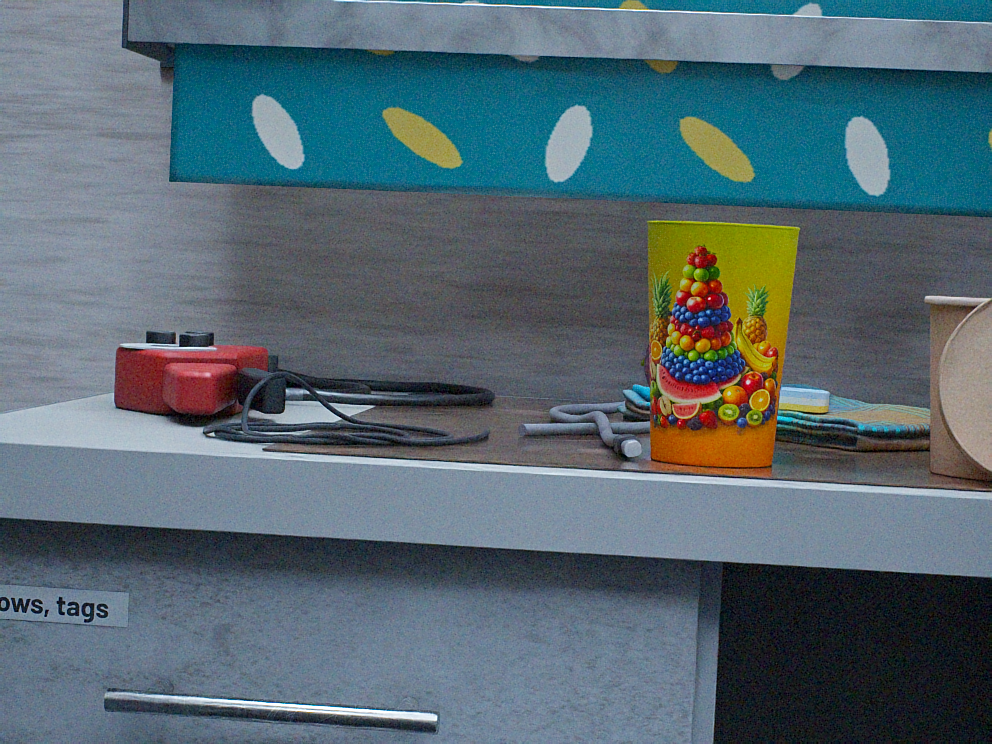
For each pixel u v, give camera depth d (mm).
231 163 1522
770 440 1148
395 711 1078
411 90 1507
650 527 1069
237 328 1698
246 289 1696
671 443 1141
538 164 1499
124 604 1132
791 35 1463
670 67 1487
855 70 1474
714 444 1131
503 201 1671
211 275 1699
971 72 1466
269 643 1125
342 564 1119
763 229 1122
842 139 1476
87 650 1136
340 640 1121
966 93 1466
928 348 1642
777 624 1651
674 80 1487
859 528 1058
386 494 1083
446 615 1115
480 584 1112
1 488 1104
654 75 1488
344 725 1079
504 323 1676
